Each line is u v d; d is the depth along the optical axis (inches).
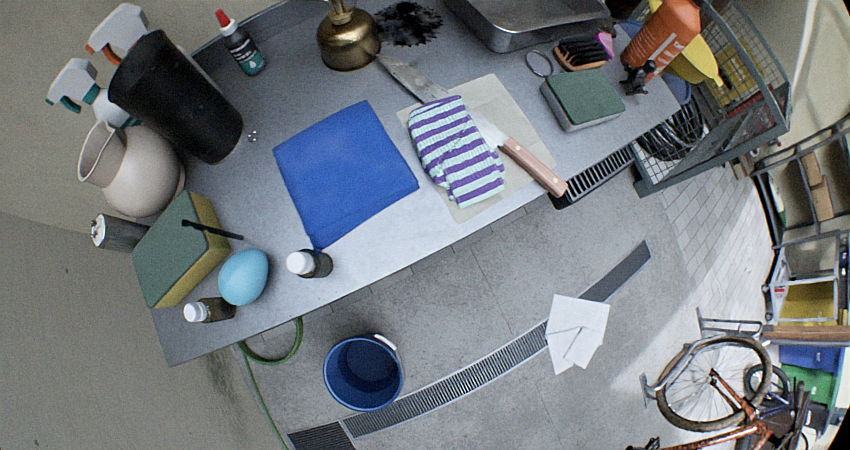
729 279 43.48
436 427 38.79
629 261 45.47
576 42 14.60
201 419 24.88
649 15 17.23
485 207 13.11
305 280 12.29
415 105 14.39
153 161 9.96
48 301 9.89
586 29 15.81
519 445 37.37
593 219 47.43
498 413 39.27
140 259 10.14
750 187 50.60
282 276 12.31
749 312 40.32
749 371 31.93
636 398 38.18
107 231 8.30
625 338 41.73
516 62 15.35
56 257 12.71
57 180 10.96
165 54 6.93
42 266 10.24
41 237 10.86
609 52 14.69
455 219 12.97
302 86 14.81
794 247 36.58
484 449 37.43
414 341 42.61
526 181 13.43
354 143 12.97
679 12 8.90
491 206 13.16
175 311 11.61
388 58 14.75
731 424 14.28
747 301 41.30
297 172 12.91
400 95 14.58
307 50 15.54
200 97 9.81
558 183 12.69
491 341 42.54
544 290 44.46
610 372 40.19
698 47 14.84
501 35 13.63
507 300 44.15
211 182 13.42
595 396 39.13
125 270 24.45
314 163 13.01
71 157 11.22
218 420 27.85
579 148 13.99
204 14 12.08
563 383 40.23
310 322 43.06
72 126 9.66
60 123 8.42
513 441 37.66
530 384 40.47
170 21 10.68
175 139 10.05
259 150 13.84
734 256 44.99
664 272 44.65
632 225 47.16
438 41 15.63
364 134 13.00
